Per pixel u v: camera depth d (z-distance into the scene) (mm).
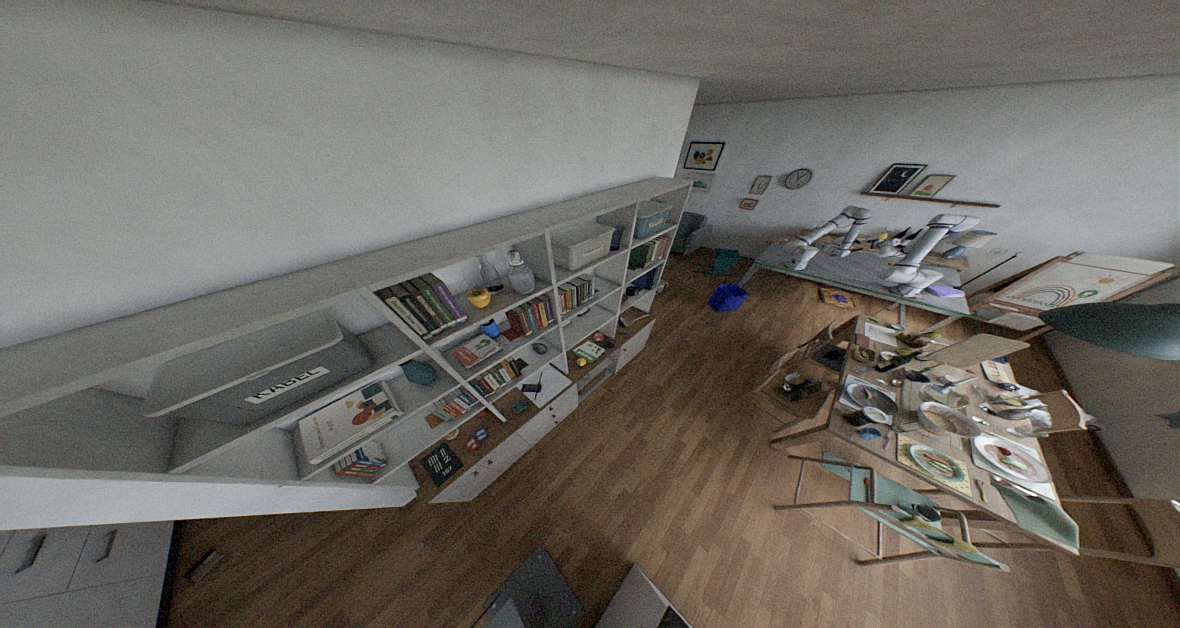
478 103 689
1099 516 1633
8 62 321
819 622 1327
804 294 3727
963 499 1209
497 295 1000
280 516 1761
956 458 1334
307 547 1626
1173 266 2068
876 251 3184
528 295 993
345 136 557
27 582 1143
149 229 459
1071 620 1308
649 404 2367
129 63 369
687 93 1265
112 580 1322
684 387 2505
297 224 586
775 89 1970
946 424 1439
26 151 357
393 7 399
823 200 3499
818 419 2204
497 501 1794
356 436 817
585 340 2108
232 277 564
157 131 412
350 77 514
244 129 466
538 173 946
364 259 674
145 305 505
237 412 554
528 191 962
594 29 528
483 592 1447
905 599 1381
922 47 788
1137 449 1801
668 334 3124
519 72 713
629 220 1211
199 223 492
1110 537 1553
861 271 2815
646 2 414
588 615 1368
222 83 426
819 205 3559
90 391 510
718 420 2223
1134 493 1687
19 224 381
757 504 1736
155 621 1332
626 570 1501
